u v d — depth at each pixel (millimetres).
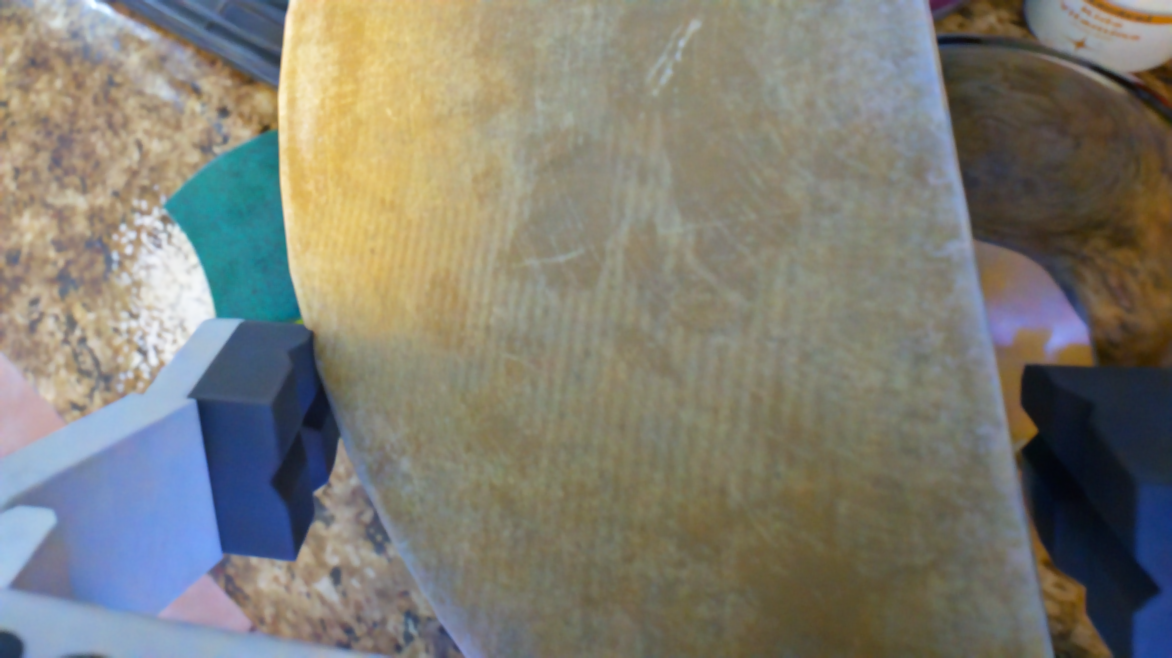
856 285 64
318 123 100
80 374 406
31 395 1401
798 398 65
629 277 74
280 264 373
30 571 64
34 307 435
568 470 74
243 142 415
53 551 67
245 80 470
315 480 93
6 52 546
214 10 501
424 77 92
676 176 74
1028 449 77
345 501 338
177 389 86
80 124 492
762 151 70
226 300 372
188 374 88
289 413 86
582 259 77
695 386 70
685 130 74
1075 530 71
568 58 82
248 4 329
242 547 86
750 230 69
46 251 451
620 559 70
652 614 68
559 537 73
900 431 61
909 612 59
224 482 85
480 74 88
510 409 78
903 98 65
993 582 56
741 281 69
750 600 64
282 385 85
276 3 488
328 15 103
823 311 65
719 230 71
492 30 88
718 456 67
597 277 76
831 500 63
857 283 64
